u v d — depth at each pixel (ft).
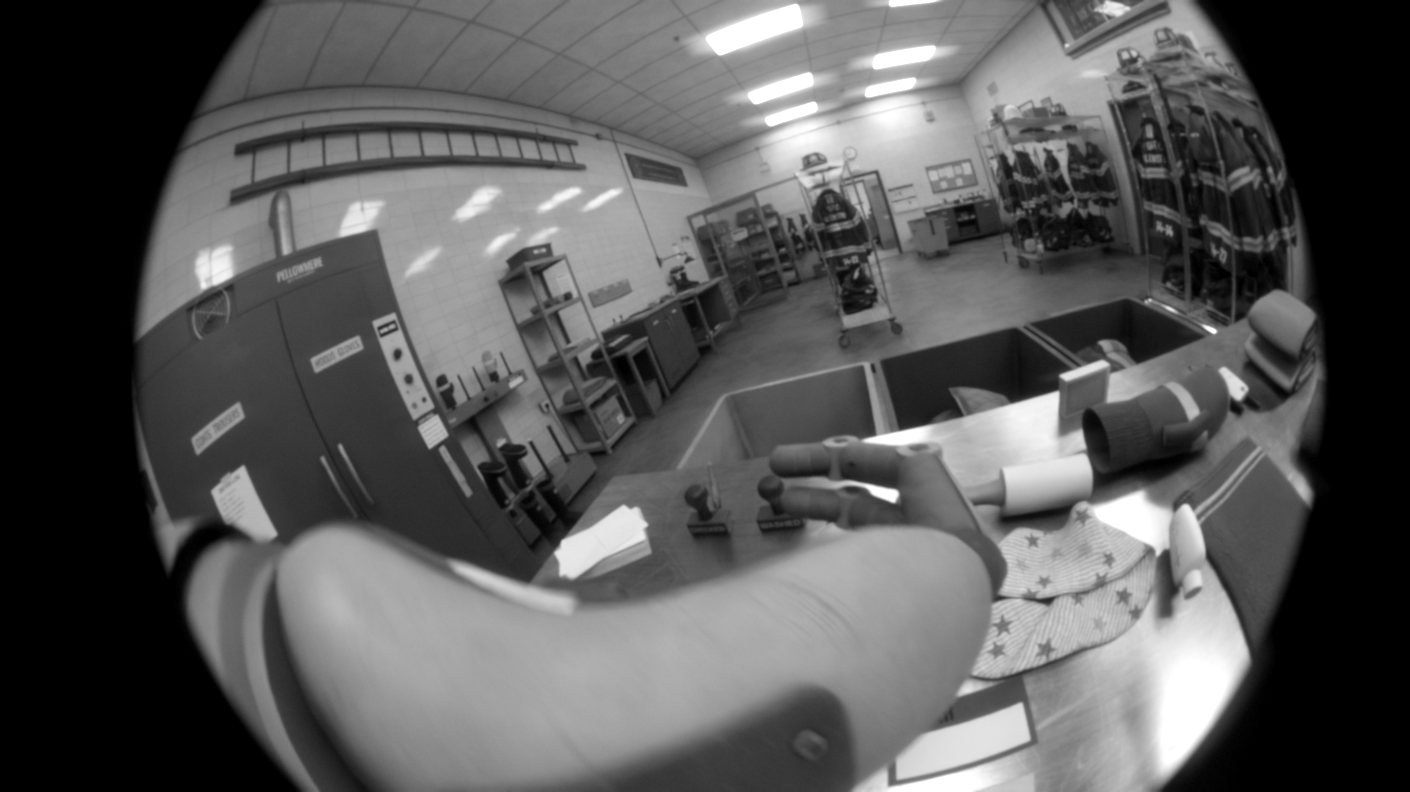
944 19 9.934
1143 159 3.891
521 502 6.506
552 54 8.085
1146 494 0.641
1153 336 1.921
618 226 15.468
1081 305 7.622
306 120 2.739
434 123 6.499
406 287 6.245
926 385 3.352
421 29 3.808
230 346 1.249
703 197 27.499
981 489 1.017
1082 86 7.472
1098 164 8.383
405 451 3.696
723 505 1.690
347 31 1.990
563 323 11.328
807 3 8.975
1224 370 0.567
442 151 7.109
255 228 2.234
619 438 11.275
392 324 3.853
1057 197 11.612
